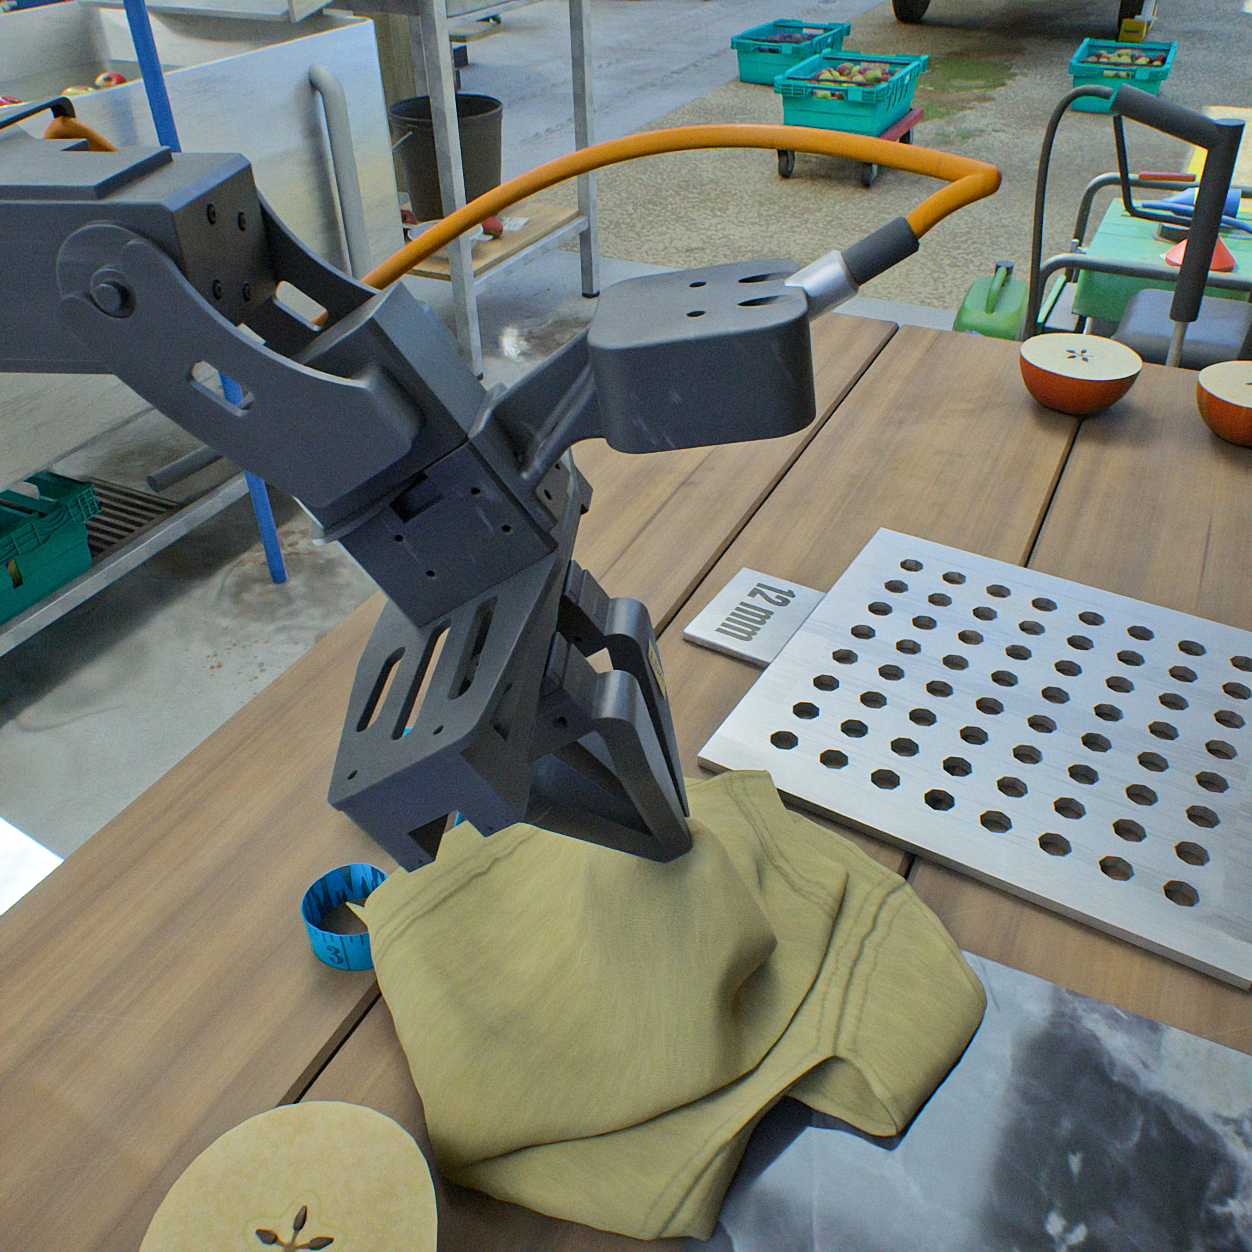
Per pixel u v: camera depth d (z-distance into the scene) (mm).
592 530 578
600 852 355
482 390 270
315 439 239
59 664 1875
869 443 649
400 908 357
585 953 352
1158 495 596
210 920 382
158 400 236
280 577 2047
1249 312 1673
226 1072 336
